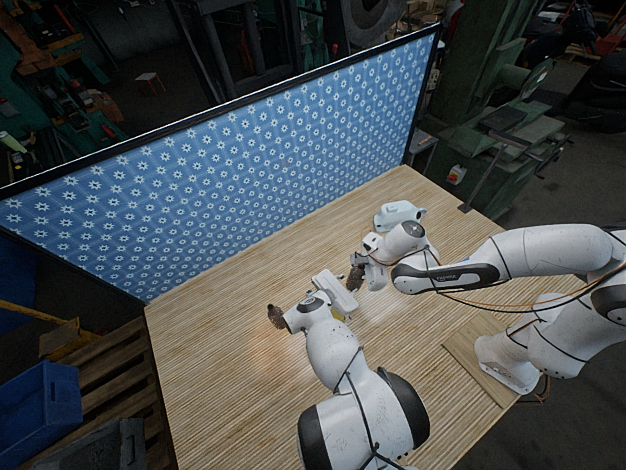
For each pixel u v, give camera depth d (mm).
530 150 1709
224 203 1101
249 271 1311
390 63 1078
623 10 4536
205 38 1517
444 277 587
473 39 1553
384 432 345
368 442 340
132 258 1034
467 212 1392
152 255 1080
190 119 785
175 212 998
